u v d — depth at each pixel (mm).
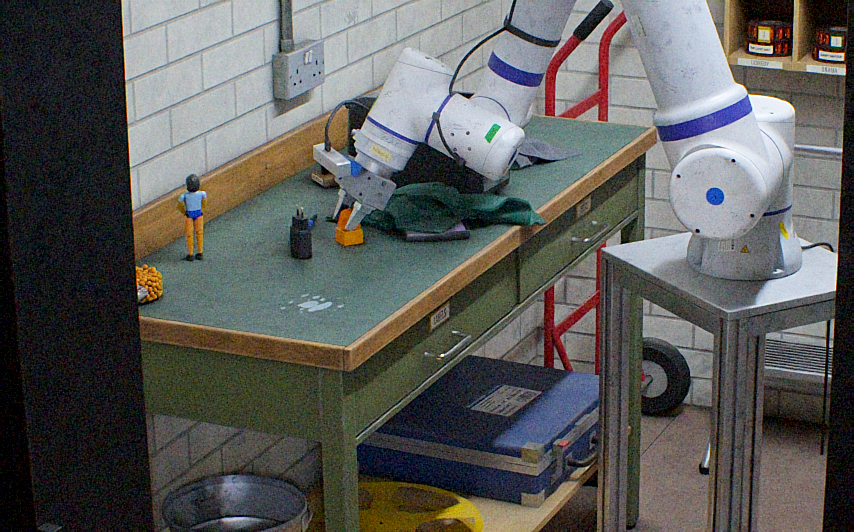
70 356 2503
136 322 2635
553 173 4036
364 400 3269
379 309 3313
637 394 4533
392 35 4399
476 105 3554
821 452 3932
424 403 4349
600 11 4521
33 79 2356
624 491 3903
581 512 4722
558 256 3987
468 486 4210
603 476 3899
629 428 4545
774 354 5000
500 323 3751
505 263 3742
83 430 2549
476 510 4049
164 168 3623
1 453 2460
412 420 4264
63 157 2435
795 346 5050
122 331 2607
